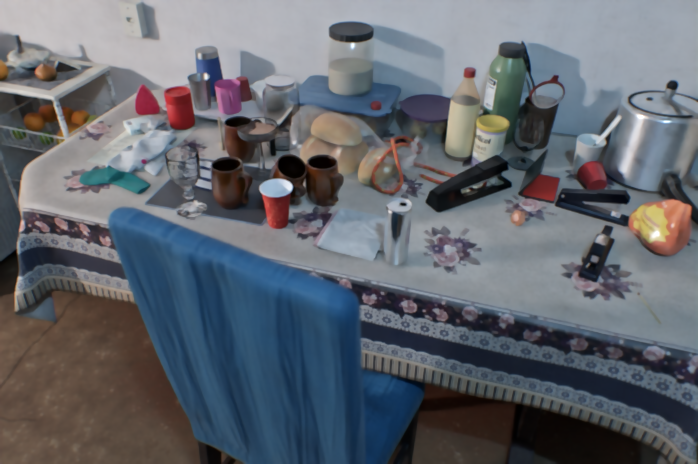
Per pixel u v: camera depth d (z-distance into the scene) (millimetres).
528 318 1222
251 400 1182
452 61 1866
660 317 1243
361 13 1872
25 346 2218
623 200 1479
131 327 2301
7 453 1861
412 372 1440
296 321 907
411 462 1763
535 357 1285
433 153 1801
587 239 1460
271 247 1416
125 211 1003
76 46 2318
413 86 1956
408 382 1495
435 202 1541
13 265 2594
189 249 939
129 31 2149
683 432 1198
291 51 2028
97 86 2400
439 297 1270
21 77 2147
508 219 1526
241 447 1345
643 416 1255
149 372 2124
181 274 986
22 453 1861
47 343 2231
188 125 1902
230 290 958
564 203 1565
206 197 1590
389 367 1457
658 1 1589
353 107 1809
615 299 1287
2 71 2092
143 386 2074
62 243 1612
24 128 2501
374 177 1601
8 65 2241
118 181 1633
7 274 2545
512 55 1685
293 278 873
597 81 1758
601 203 1518
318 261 1371
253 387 1132
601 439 1919
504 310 1241
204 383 1240
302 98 1859
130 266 1057
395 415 1430
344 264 1367
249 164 1739
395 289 1290
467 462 1849
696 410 1174
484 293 1295
